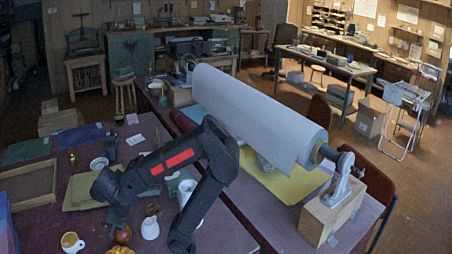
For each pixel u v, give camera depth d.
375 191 1.163
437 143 3.339
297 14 7.018
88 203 0.851
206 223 0.876
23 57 5.120
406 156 2.938
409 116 4.251
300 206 0.946
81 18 3.547
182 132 1.382
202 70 1.442
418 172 2.618
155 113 1.774
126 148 1.239
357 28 5.433
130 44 3.928
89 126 1.398
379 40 5.272
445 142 3.395
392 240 1.762
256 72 5.685
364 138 3.304
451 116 4.618
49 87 4.250
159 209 0.894
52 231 0.735
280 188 1.029
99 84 3.965
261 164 1.126
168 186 0.955
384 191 1.101
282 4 5.629
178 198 0.901
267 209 0.927
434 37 4.032
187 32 5.177
